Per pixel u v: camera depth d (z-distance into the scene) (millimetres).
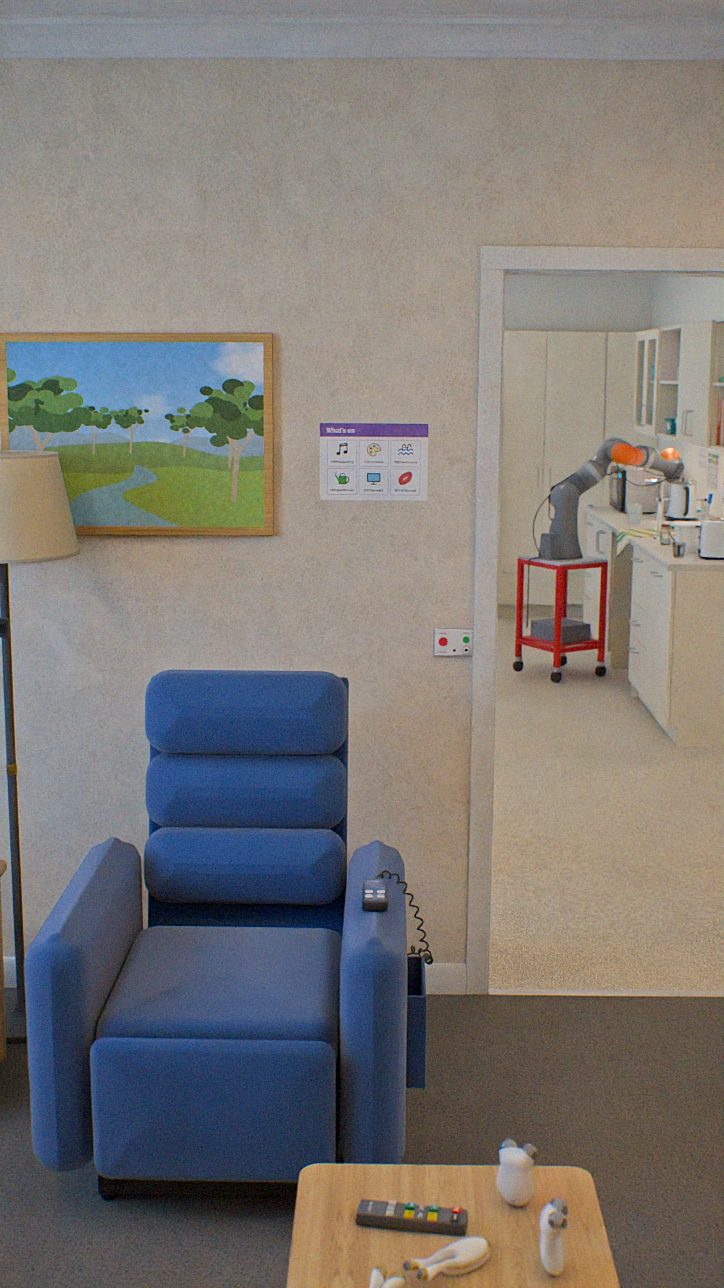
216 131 3776
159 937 3390
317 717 3524
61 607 4019
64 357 3869
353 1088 2958
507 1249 2214
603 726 7406
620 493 9299
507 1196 2322
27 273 3852
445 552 3971
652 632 7356
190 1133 2933
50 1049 2940
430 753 4078
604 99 3744
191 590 4003
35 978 2920
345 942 3025
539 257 3804
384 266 3833
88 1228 3020
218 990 3080
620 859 5372
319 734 3531
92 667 4049
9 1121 3454
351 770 4091
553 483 10492
